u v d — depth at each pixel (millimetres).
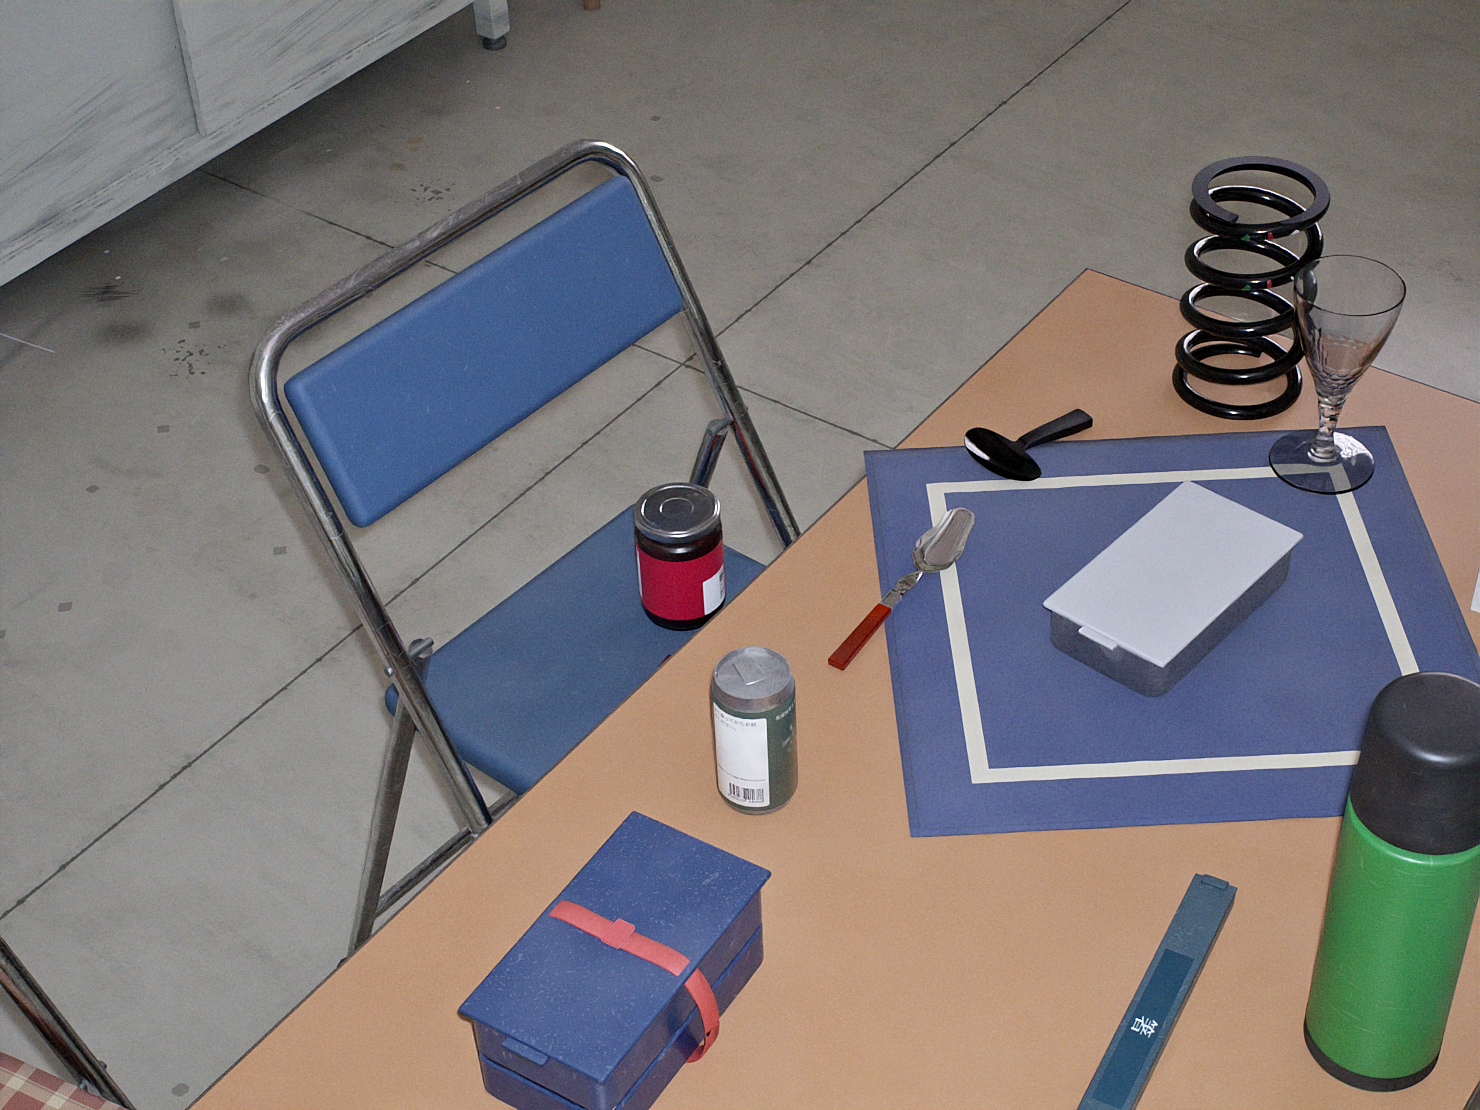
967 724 1549
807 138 3510
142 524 2858
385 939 1425
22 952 2341
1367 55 3645
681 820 1493
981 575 1663
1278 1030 1350
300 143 3551
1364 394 1813
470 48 3764
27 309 3229
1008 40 3722
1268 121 3501
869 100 3591
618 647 1988
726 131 3534
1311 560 1663
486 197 1872
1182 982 1360
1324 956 1285
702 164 3463
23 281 3284
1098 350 1870
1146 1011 1345
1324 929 1283
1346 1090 1316
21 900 2394
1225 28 3728
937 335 3106
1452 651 1586
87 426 3016
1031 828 1475
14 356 3143
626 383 3047
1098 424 1796
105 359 3130
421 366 1810
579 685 1953
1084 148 3460
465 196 3417
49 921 2371
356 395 1771
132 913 2376
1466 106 3515
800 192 3393
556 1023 1270
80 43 3088
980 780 1509
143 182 3234
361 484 1774
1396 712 1171
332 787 2503
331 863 2419
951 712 1558
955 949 1404
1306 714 1544
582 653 1983
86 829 2468
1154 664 1538
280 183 3463
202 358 3124
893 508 1724
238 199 3432
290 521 2852
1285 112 3520
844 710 1565
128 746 2561
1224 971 1384
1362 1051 1293
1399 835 1184
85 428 3013
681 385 3040
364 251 3313
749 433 2053
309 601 2737
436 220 3369
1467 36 3680
